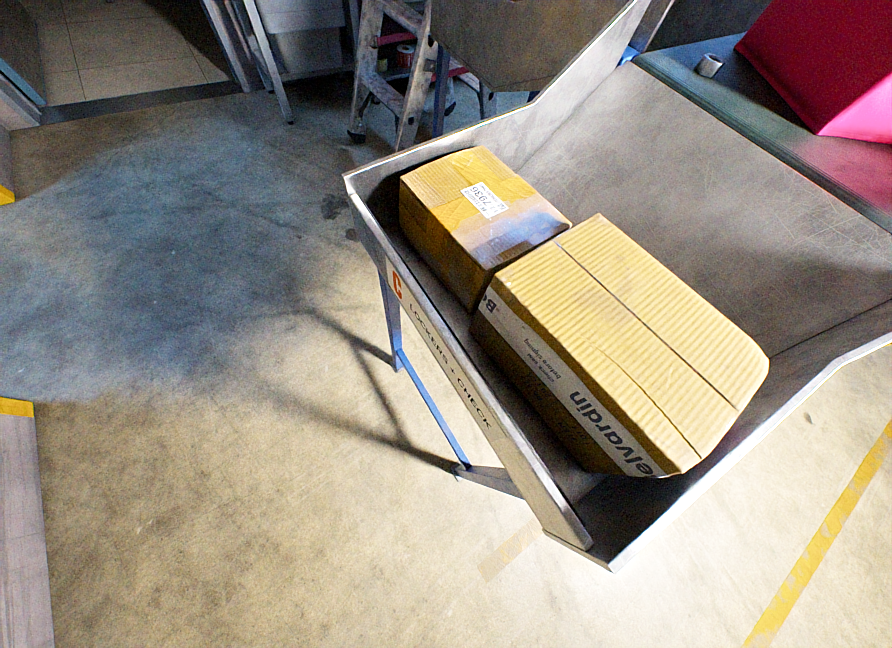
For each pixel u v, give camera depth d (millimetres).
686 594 810
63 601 669
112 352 921
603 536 232
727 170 370
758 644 778
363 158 1465
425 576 763
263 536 762
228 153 1373
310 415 905
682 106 393
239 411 887
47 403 840
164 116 1437
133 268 1057
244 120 1492
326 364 982
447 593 753
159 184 1243
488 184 368
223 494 792
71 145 1285
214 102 1528
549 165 483
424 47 999
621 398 225
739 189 364
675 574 828
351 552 768
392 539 790
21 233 1069
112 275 1036
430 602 741
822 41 368
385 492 837
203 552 735
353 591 734
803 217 336
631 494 262
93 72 1525
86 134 1324
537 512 287
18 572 643
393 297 567
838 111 350
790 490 970
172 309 1006
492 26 626
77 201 1158
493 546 809
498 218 344
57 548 708
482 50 675
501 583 775
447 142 380
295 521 783
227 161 1349
